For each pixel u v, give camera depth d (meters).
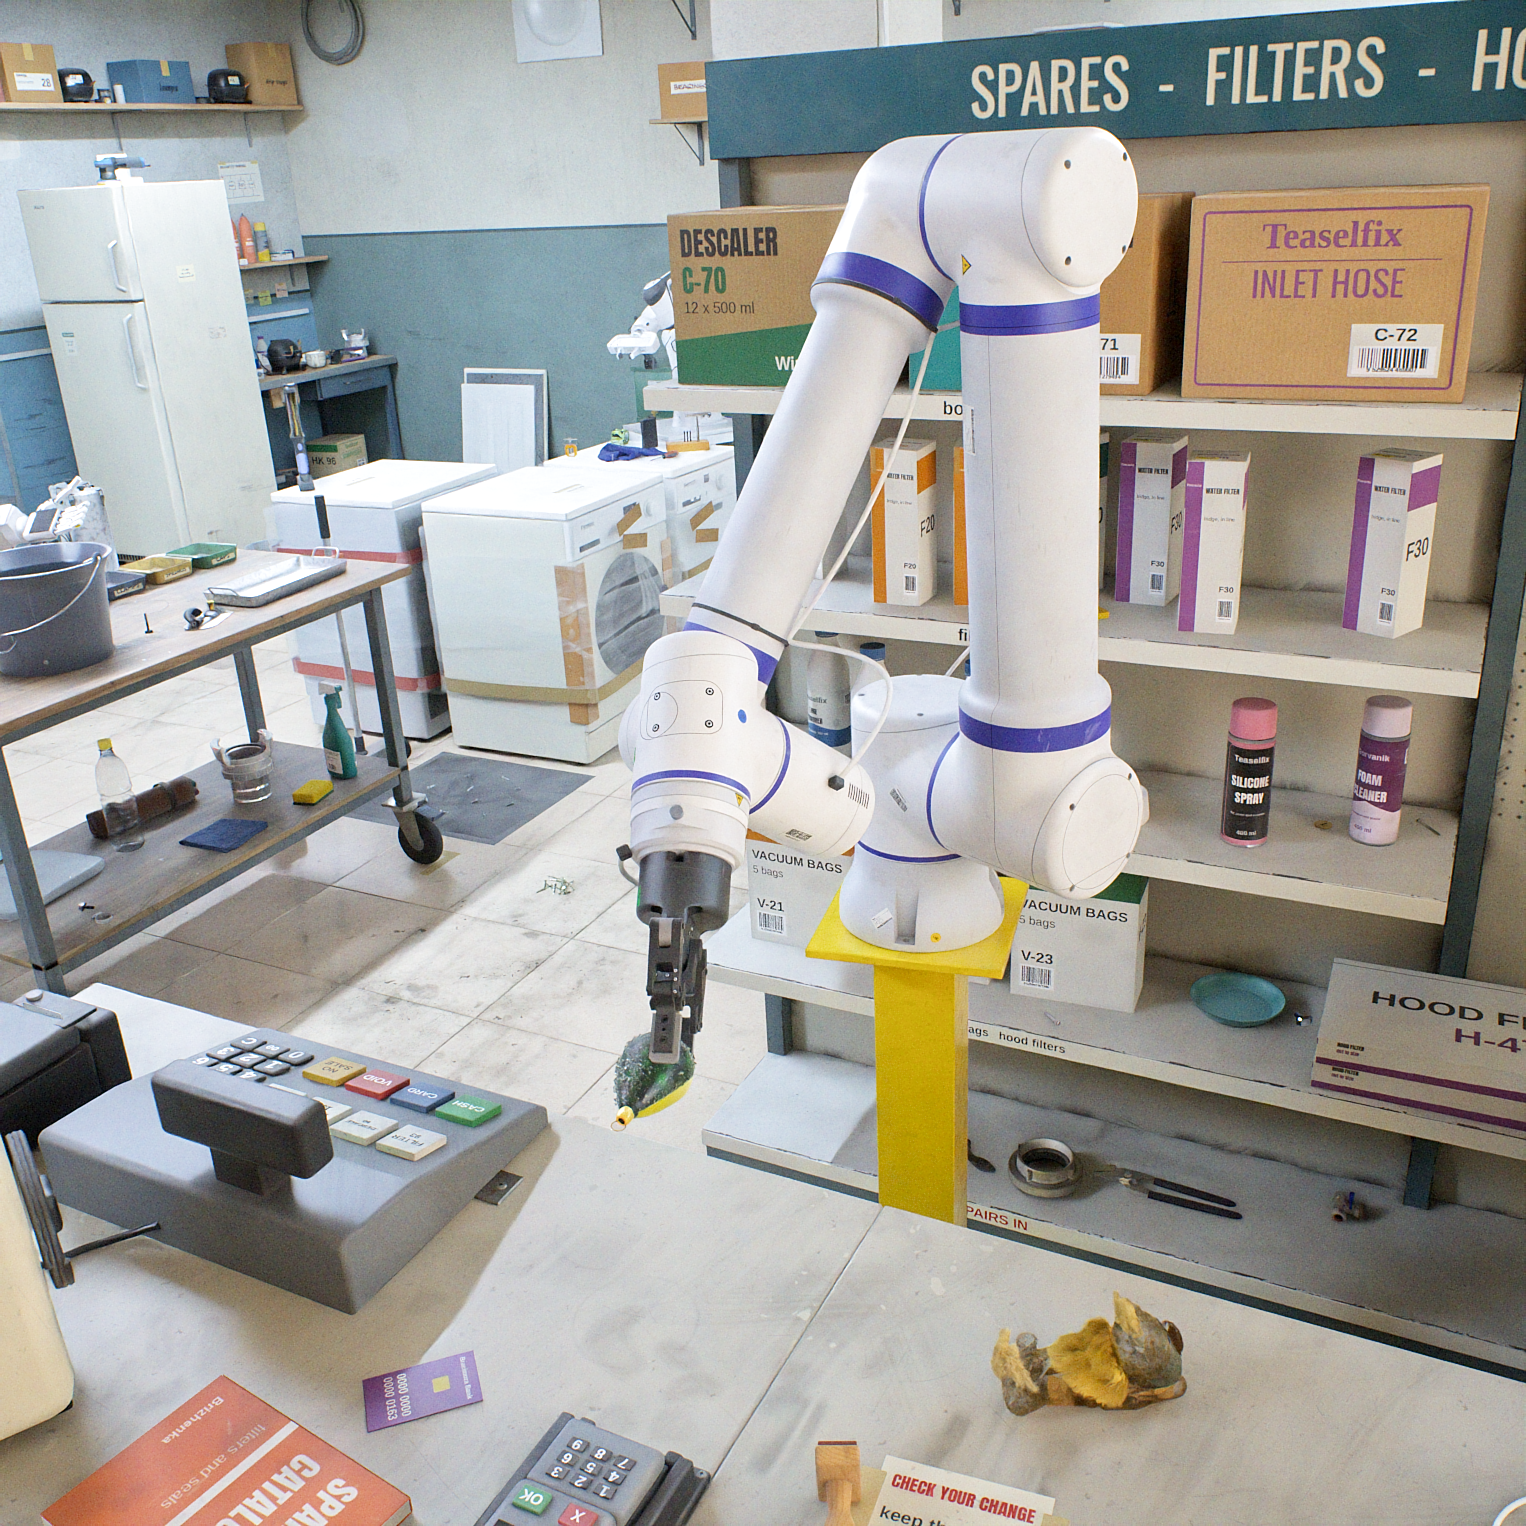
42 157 7.006
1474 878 2.166
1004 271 1.303
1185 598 1.986
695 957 1.140
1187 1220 2.403
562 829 4.334
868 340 1.387
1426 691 1.837
